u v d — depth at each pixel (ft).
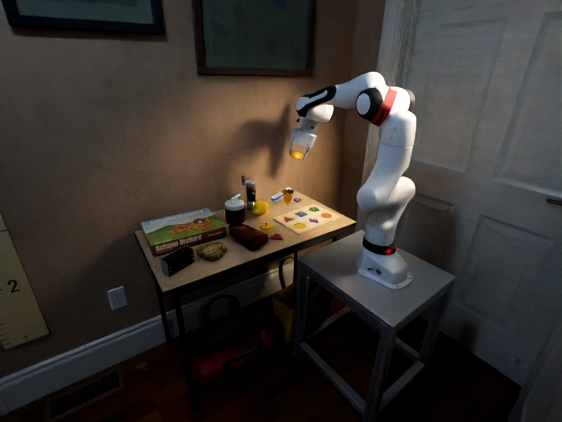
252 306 6.255
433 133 4.955
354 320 5.938
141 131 4.037
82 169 3.805
